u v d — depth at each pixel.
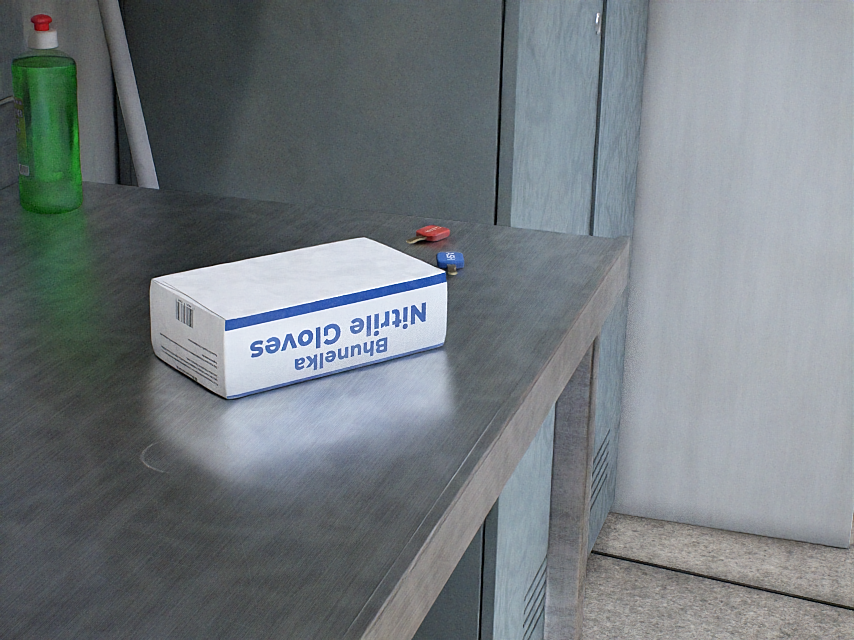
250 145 1.979
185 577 0.967
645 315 2.907
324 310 1.255
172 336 1.272
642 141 2.805
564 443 1.685
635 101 2.681
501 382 1.271
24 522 1.029
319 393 1.241
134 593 0.948
